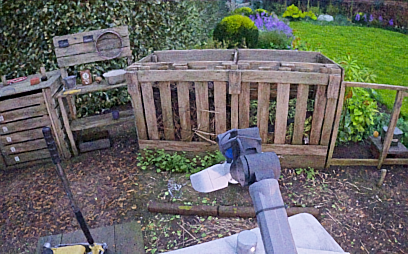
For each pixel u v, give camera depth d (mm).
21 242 1776
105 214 2133
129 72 2370
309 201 2160
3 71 3530
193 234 1913
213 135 2625
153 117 2607
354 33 12290
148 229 1973
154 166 2789
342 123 2904
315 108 2303
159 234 1919
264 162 453
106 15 3725
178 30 6052
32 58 3665
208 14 10040
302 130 2425
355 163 2507
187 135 2647
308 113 2435
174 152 2736
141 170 2720
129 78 2397
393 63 6730
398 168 2451
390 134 2282
